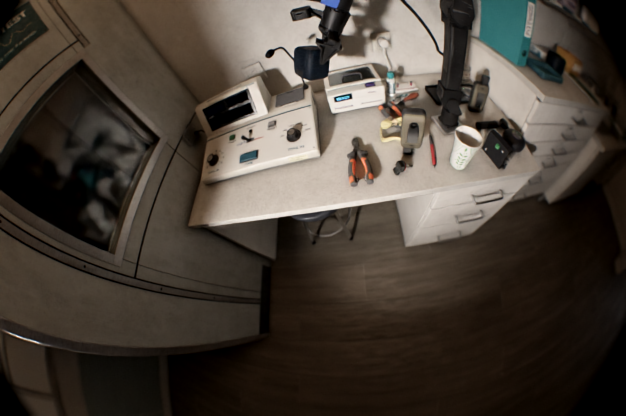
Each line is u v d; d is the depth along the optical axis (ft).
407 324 2.824
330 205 1.729
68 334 0.539
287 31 1.847
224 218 2.079
